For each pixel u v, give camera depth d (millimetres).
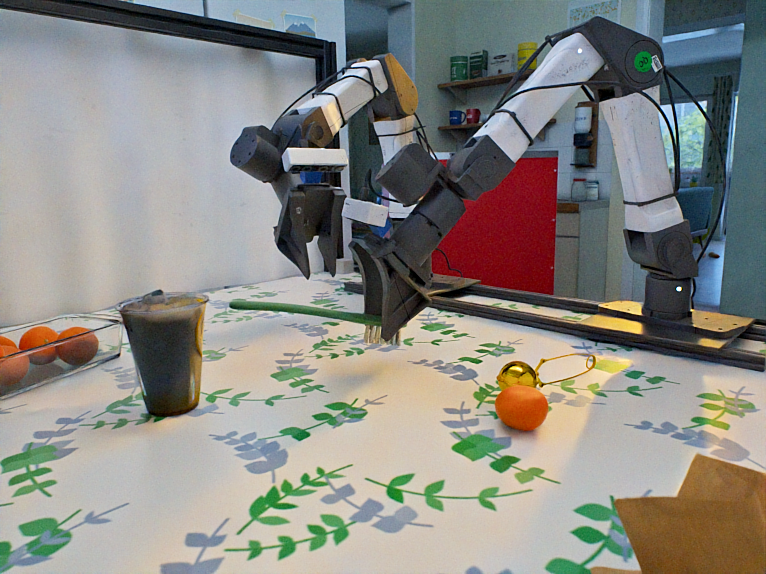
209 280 1323
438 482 476
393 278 705
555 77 740
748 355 720
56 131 1048
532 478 479
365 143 6675
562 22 3172
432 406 631
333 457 522
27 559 391
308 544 400
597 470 490
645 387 672
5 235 1003
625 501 348
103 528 424
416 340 880
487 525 417
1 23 972
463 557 383
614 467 494
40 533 419
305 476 491
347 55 6623
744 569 305
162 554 393
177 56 1200
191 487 477
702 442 535
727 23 3964
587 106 3047
